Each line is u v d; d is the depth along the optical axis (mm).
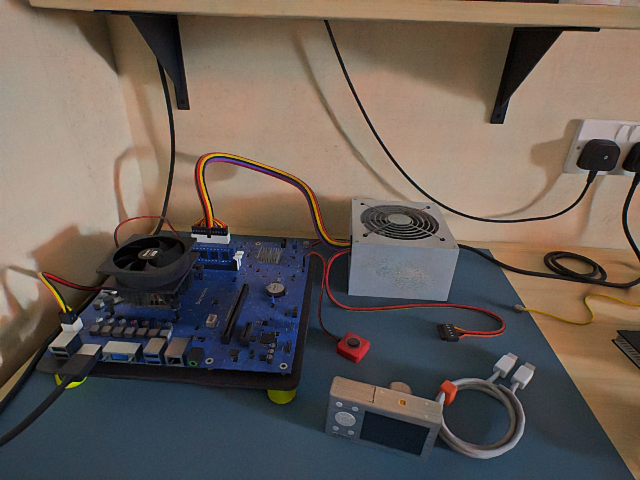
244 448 337
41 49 438
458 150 614
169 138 633
